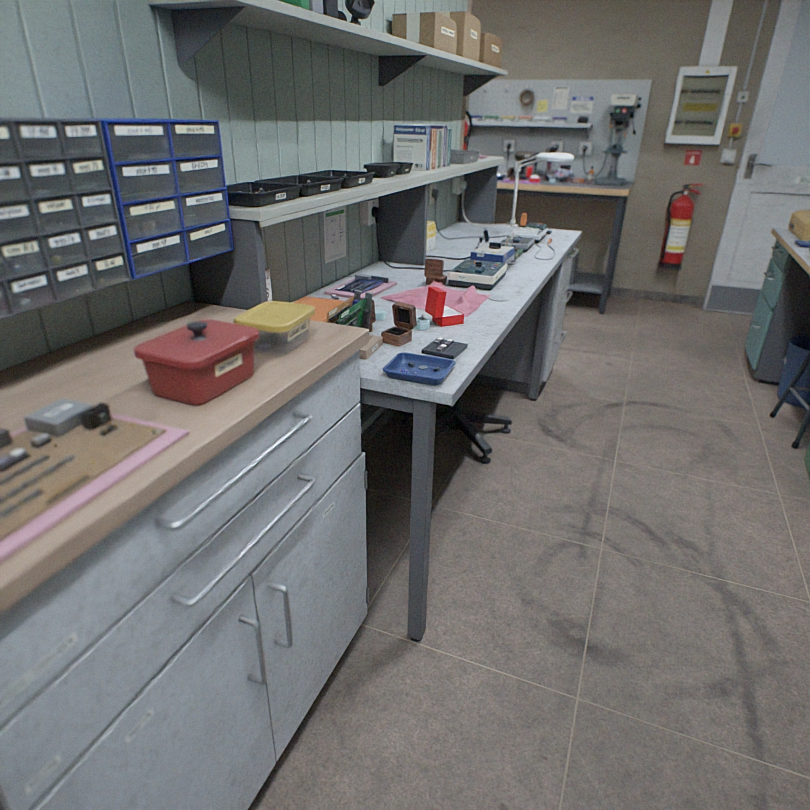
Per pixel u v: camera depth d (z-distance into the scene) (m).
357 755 1.289
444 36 2.023
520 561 1.861
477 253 2.130
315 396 1.052
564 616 1.659
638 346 3.644
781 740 1.338
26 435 0.758
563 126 4.177
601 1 3.939
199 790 0.934
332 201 1.455
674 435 2.623
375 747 1.306
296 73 1.575
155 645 0.769
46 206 0.834
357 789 1.224
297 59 1.568
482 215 3.073
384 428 2.633
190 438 0.778
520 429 2.648
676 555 1.900
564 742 1.324
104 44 1.038
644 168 4.245
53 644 0.615
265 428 0.918
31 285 0.835
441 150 2.251
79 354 1.036
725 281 4.219
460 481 2.262
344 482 1.242
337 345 1.099
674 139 4.009
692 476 2.324
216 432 0.793
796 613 1.685
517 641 1.577
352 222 2.030
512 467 2.359
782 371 2.964
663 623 1.642
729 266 4.170
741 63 3.793
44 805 0.643
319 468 1.121
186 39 1.163
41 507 0.622
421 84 2.360
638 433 2.634
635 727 1.360
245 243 1.243
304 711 1.272
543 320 2.726
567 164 4.370
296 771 1.255
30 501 0.629
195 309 1.283
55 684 0.627
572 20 4.044
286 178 1.550
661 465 2.393
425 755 1.291
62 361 1.006
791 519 2.083
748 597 1.738
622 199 3.868
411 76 2.258
